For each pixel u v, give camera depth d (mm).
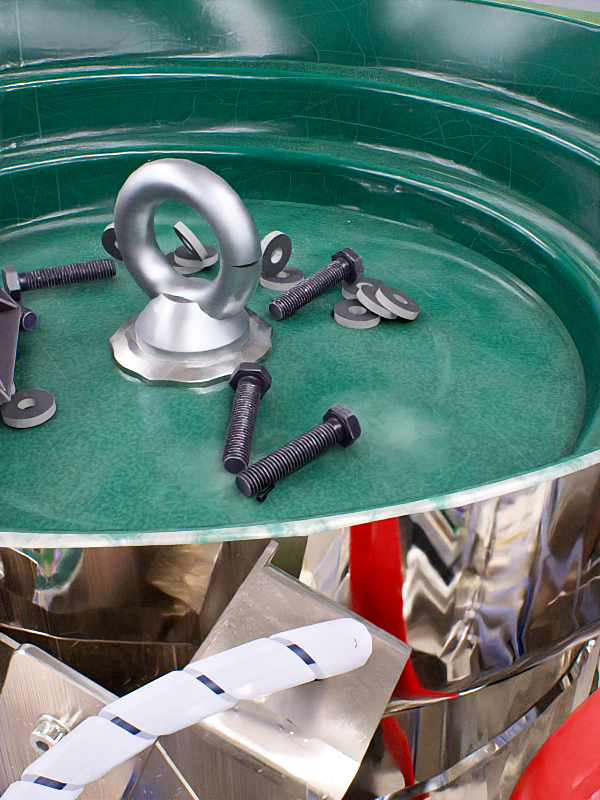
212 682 193
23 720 236
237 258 525
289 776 212
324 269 619
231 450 491
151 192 533
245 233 522
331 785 211
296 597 238
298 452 493
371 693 226
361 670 229
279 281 634
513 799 256
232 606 230
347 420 503
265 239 625
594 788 230
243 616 229
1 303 582
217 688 193
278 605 234
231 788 220
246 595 234
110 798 239
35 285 628
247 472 482
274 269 638
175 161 527
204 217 524
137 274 564
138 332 565
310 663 197
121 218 551
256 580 237
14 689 231
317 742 214
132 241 557
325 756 213
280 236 629
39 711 232
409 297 620
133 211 546
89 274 638
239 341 562
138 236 556
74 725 230
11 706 235
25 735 239
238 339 561
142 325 564
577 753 226
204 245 667
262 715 214
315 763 212
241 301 542
